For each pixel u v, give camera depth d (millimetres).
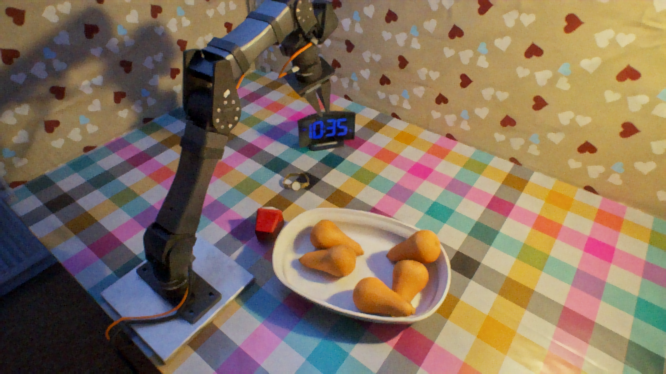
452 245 862
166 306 735
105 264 828
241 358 677
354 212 850
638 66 784
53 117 1015
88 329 1579
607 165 925
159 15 1127
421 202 963
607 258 833
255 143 1153
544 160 1016
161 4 1119
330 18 805
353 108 1299
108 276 805
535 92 937
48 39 935
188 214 672
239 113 672
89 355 1499
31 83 944
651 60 766
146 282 772
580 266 818
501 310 743
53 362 1480
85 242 873
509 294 769
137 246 864
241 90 1396
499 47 932
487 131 1073
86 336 1557
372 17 1103
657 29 735
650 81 785
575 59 846
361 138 1170
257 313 741
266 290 778
